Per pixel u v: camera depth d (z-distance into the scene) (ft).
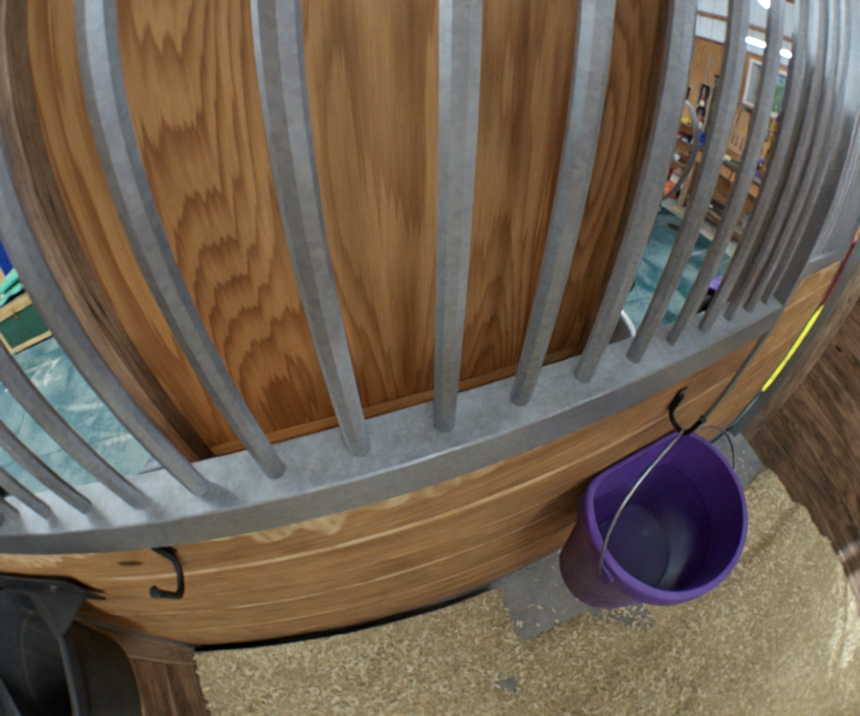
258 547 1.146
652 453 2.034
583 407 1.125
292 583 1.604
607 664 3.234
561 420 1.126
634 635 3.487
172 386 2.017
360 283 2.056
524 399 1.067
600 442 1.564
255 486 0.897
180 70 0.956
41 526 0.660
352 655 3.234
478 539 2.023
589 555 1.652
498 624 3.761
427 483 1.094
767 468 4.903
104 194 1.135
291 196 0.465
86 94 0.234
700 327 1.335
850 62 0.444
